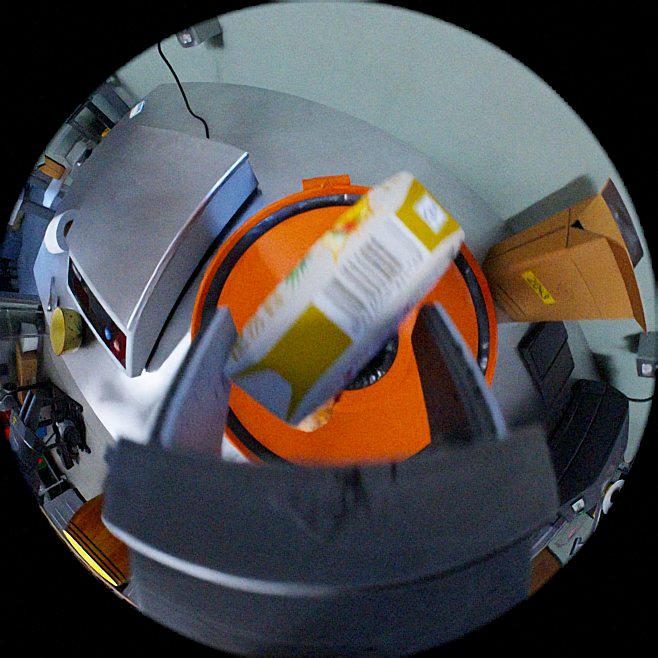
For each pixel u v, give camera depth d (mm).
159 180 201
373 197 78
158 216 202
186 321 288
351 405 272
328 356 79
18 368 809
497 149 182
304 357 79
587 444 185
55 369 1210
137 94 338
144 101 284
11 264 1223
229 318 93
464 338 251
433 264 78
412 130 251
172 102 284
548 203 184
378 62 152
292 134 284
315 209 243
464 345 70
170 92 284
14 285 1208
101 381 290
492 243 284
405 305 82
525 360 285
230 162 201
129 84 250
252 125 284
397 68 150
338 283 76
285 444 248
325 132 284
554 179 145
